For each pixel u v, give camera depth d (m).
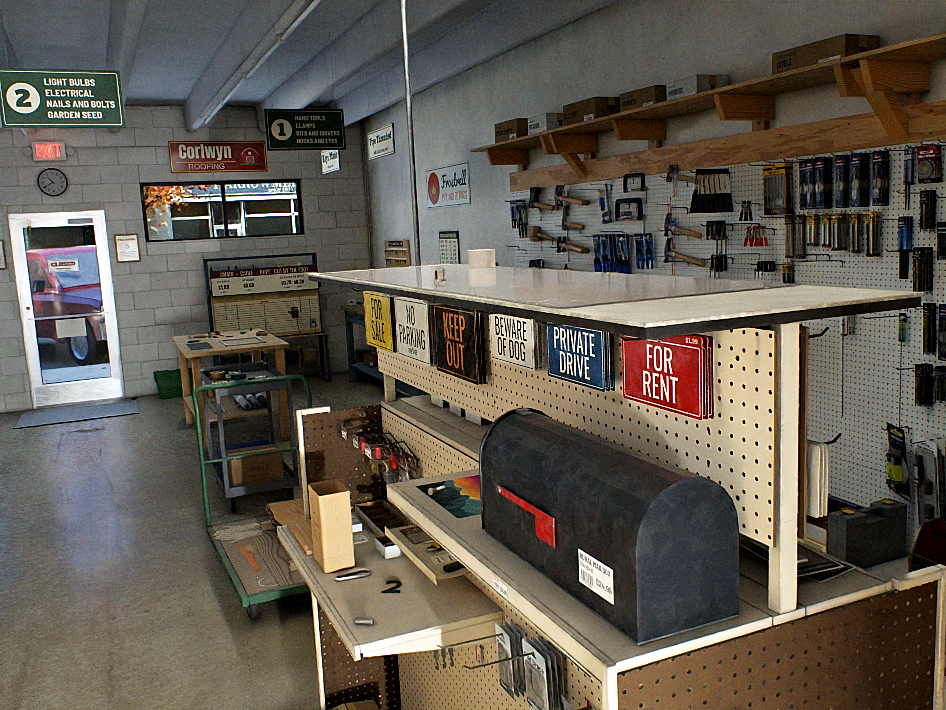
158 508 5.739
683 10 4.806
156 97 9.068
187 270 9.922
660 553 1.109
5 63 5.975
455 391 2.168
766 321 1.098
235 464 5.630
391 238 9.940
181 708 3.283
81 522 5.530
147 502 5.883
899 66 3.386
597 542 1.179
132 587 4.453
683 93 4.541
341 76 6.770
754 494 1.183
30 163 9.135
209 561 4.757
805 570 1.289
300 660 3.606
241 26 5.881
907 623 1.283
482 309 1.461
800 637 1.194
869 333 3.814
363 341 10.894
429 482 1.867
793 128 4.066
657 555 1.108
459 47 6.577
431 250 8.801
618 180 5.485
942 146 3.394
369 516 2.727
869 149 3.710
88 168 9.368
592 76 5.721
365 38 6.058
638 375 1.341
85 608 4.225
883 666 1.273
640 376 1.336
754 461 1.176
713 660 1.133
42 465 7.011
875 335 3.786
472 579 2.201
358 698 2.884
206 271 9.718
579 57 5.842
